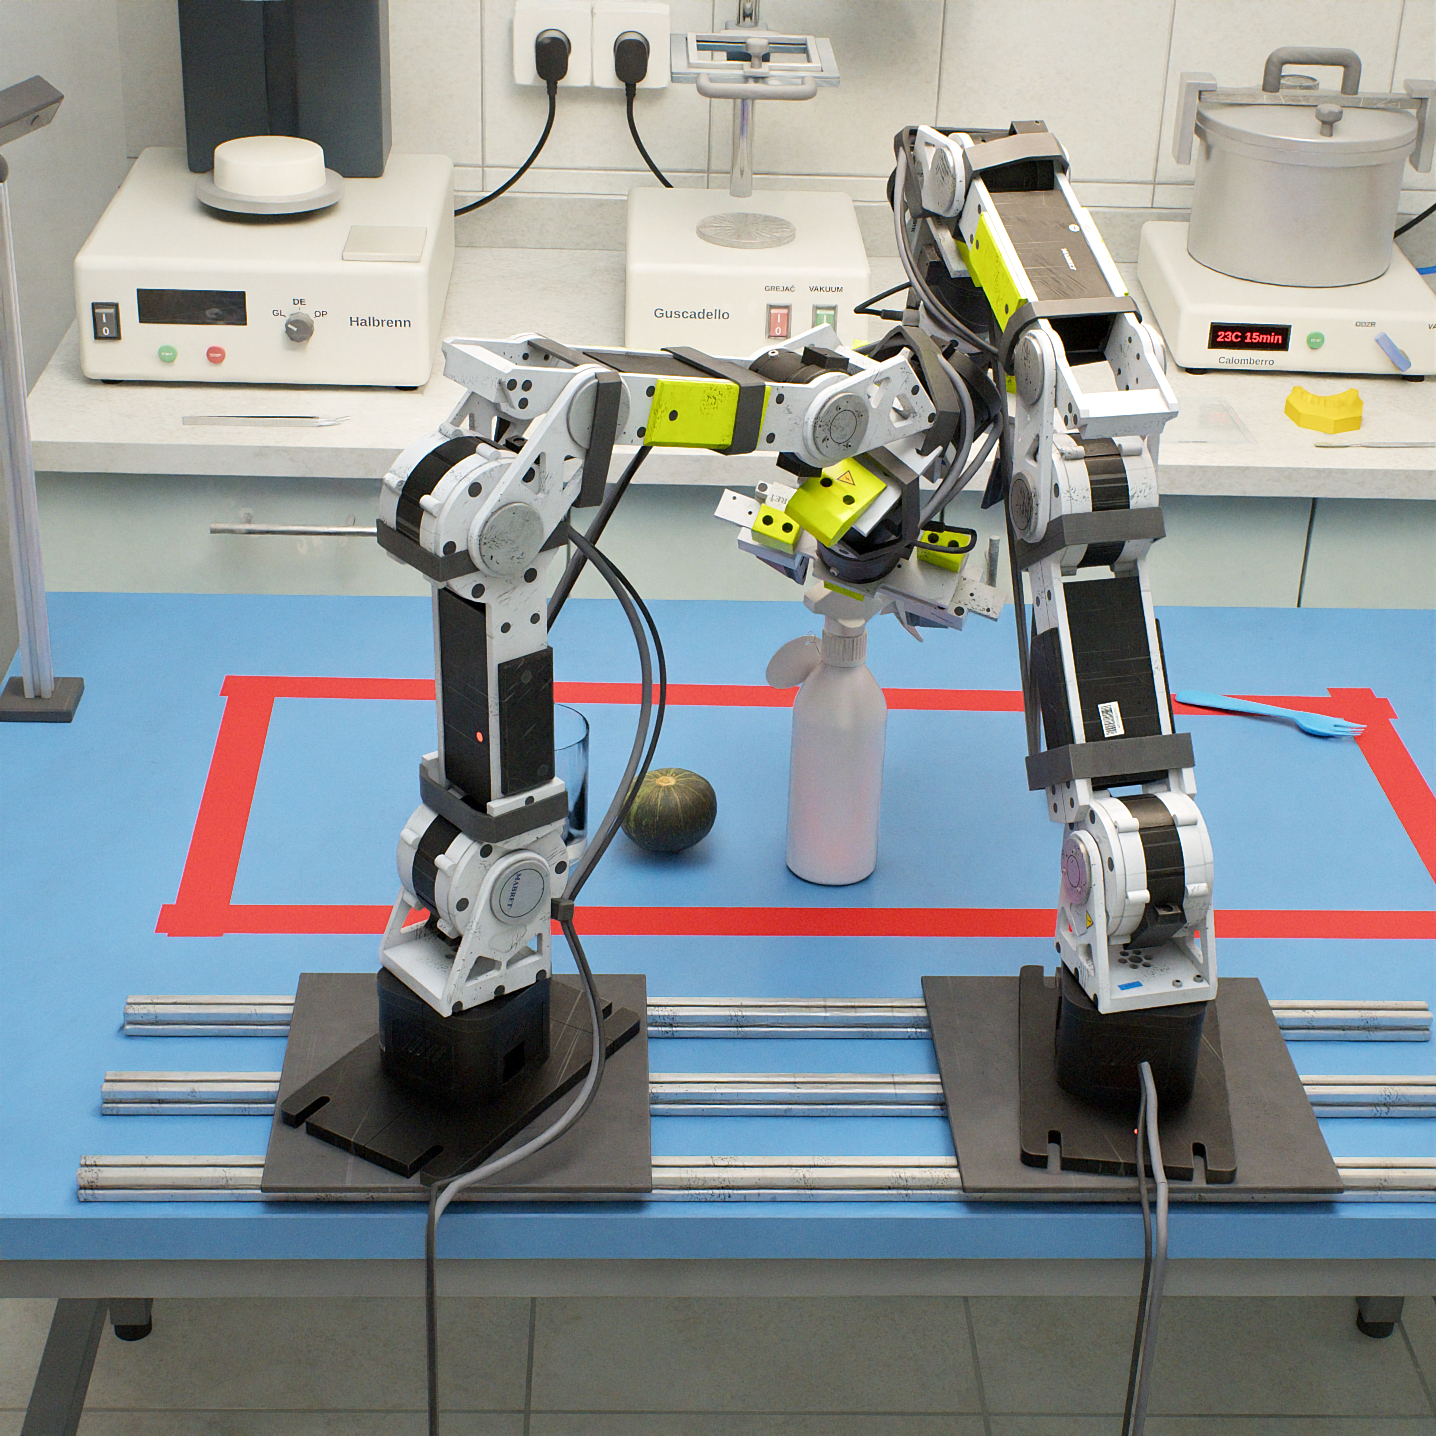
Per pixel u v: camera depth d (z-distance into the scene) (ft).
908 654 7.354
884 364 5.138
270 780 6.577
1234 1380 8.623
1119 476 5.192
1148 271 9.142
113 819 6.376
